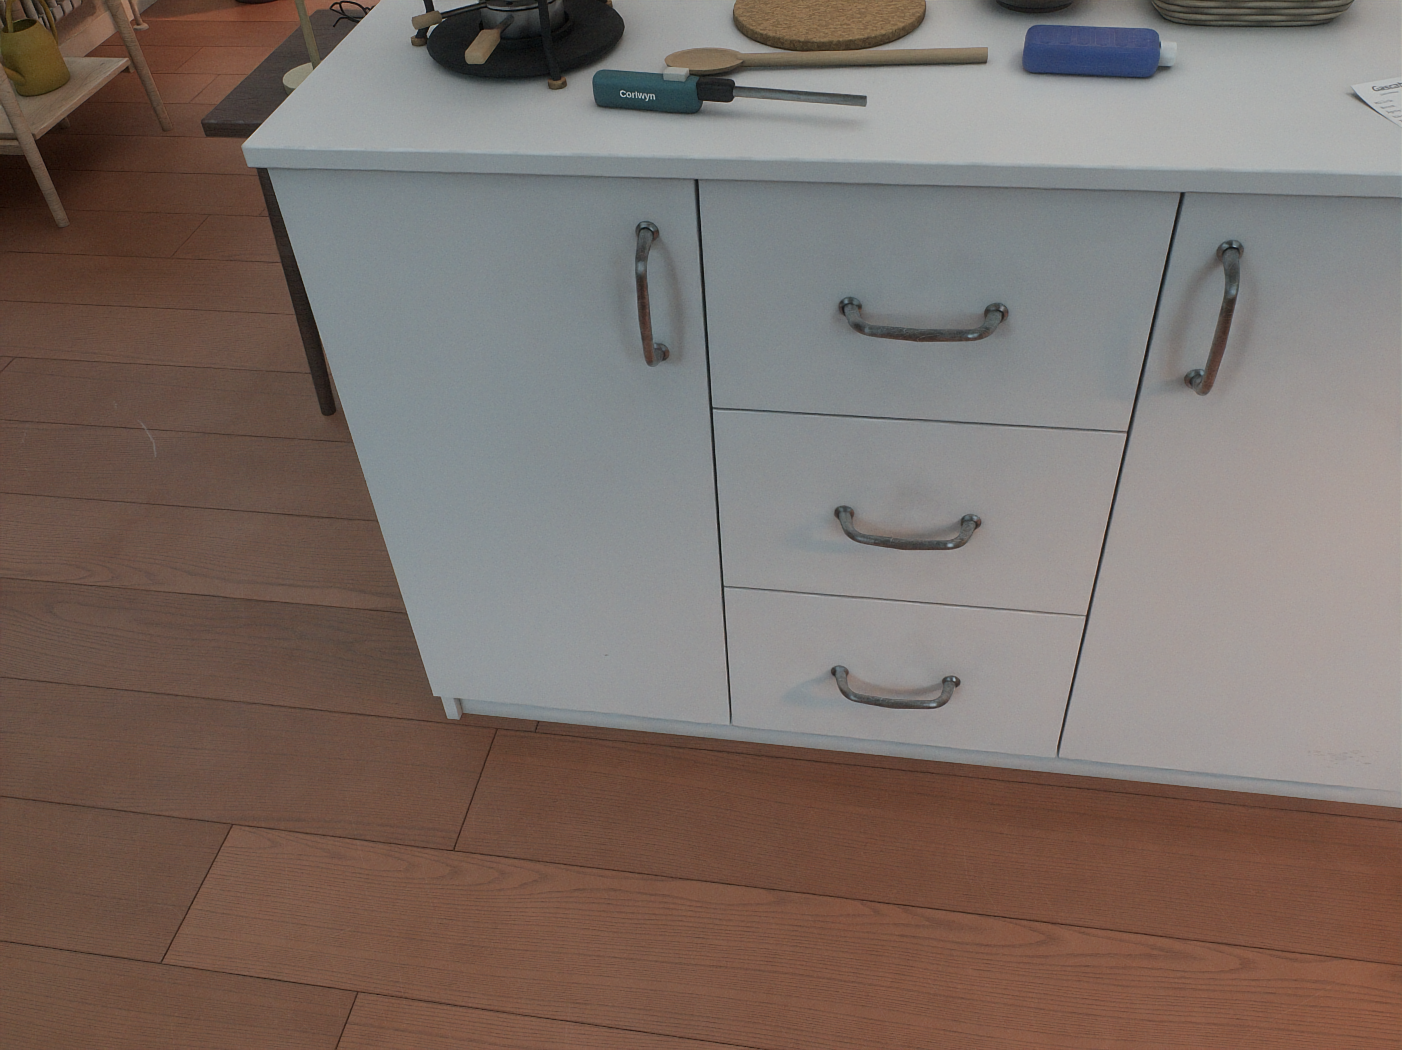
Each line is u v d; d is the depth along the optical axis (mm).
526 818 1552
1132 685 1379
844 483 1251
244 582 1899
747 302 1126
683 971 1390
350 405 1294
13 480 2119
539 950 1419
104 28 3636
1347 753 1394
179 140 3097
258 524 1997
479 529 1387
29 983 1425
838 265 1084
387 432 1311
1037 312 1082
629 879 1480
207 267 2619
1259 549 1218
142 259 2661
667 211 1077
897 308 1103
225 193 2868
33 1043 1372
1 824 1592
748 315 1135
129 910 1488
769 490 1275
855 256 1075
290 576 1903
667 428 1242
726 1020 1345
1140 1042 1301
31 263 2676
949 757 1570
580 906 1457
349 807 1580
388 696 1713
